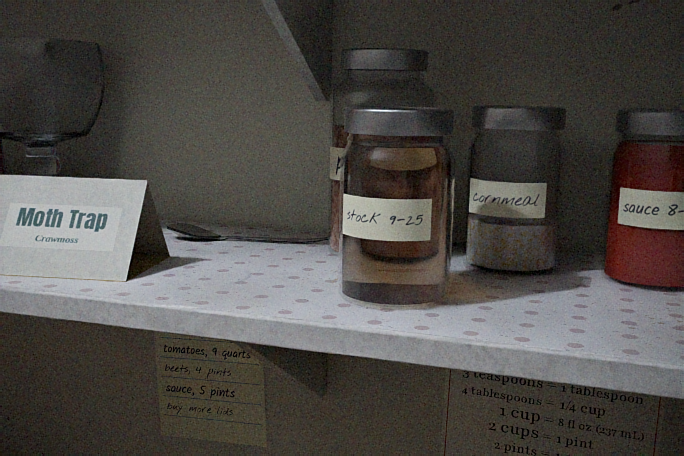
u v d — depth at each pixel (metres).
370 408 0.820
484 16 0.722
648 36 0.683
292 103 0.792
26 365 0.950
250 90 0.804
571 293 0.578
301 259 0.672
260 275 0.612
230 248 0.711
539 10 0.706
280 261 0.662
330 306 0.530
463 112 0.741
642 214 0.581
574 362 0.447
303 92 0.787
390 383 0.808
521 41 0.715
